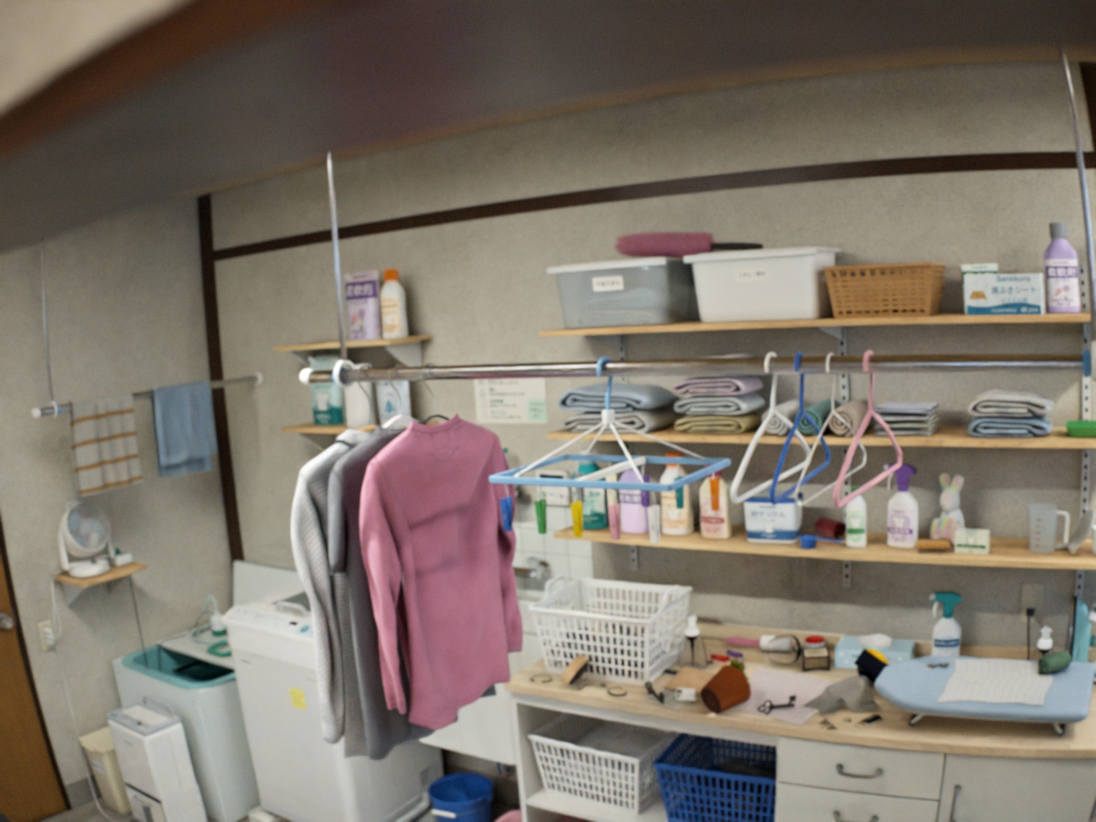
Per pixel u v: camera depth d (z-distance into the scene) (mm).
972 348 2549
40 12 247
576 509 1682
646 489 1608
